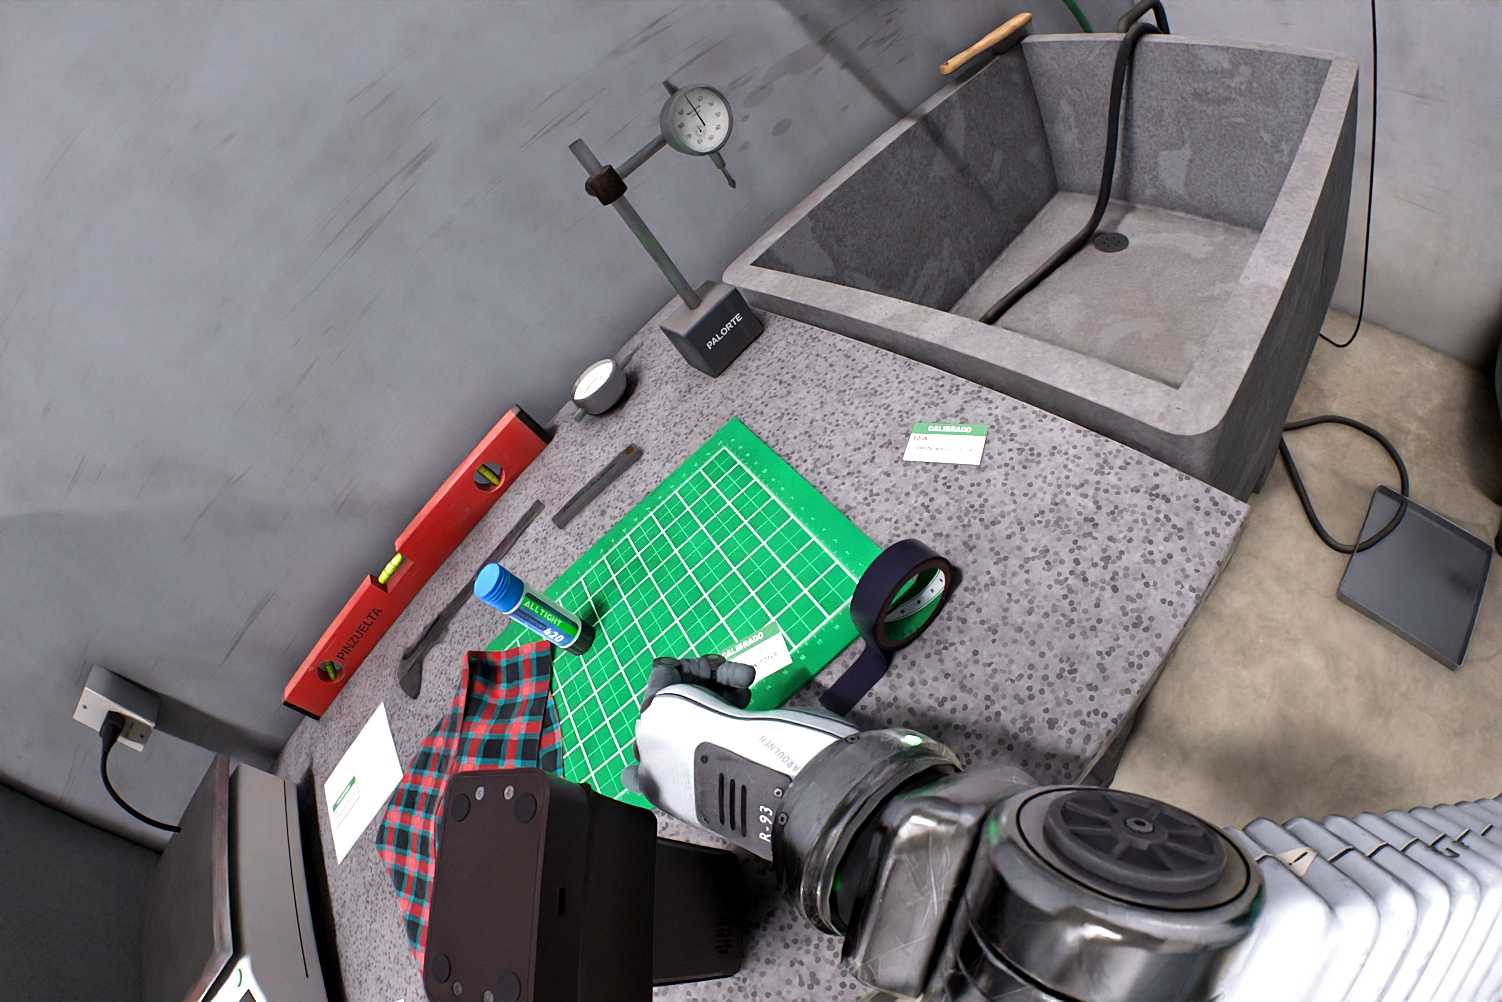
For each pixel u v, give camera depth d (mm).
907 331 463
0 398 274
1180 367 629
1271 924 75
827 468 397
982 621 286
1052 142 847
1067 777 224
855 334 532
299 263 427
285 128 363
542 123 496
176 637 472
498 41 431
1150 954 67
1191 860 85
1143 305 706
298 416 484
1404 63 483
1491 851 65
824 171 697
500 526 574
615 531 468
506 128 480
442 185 473
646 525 453
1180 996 65
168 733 493
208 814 380
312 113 371
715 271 682
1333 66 364
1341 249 526
